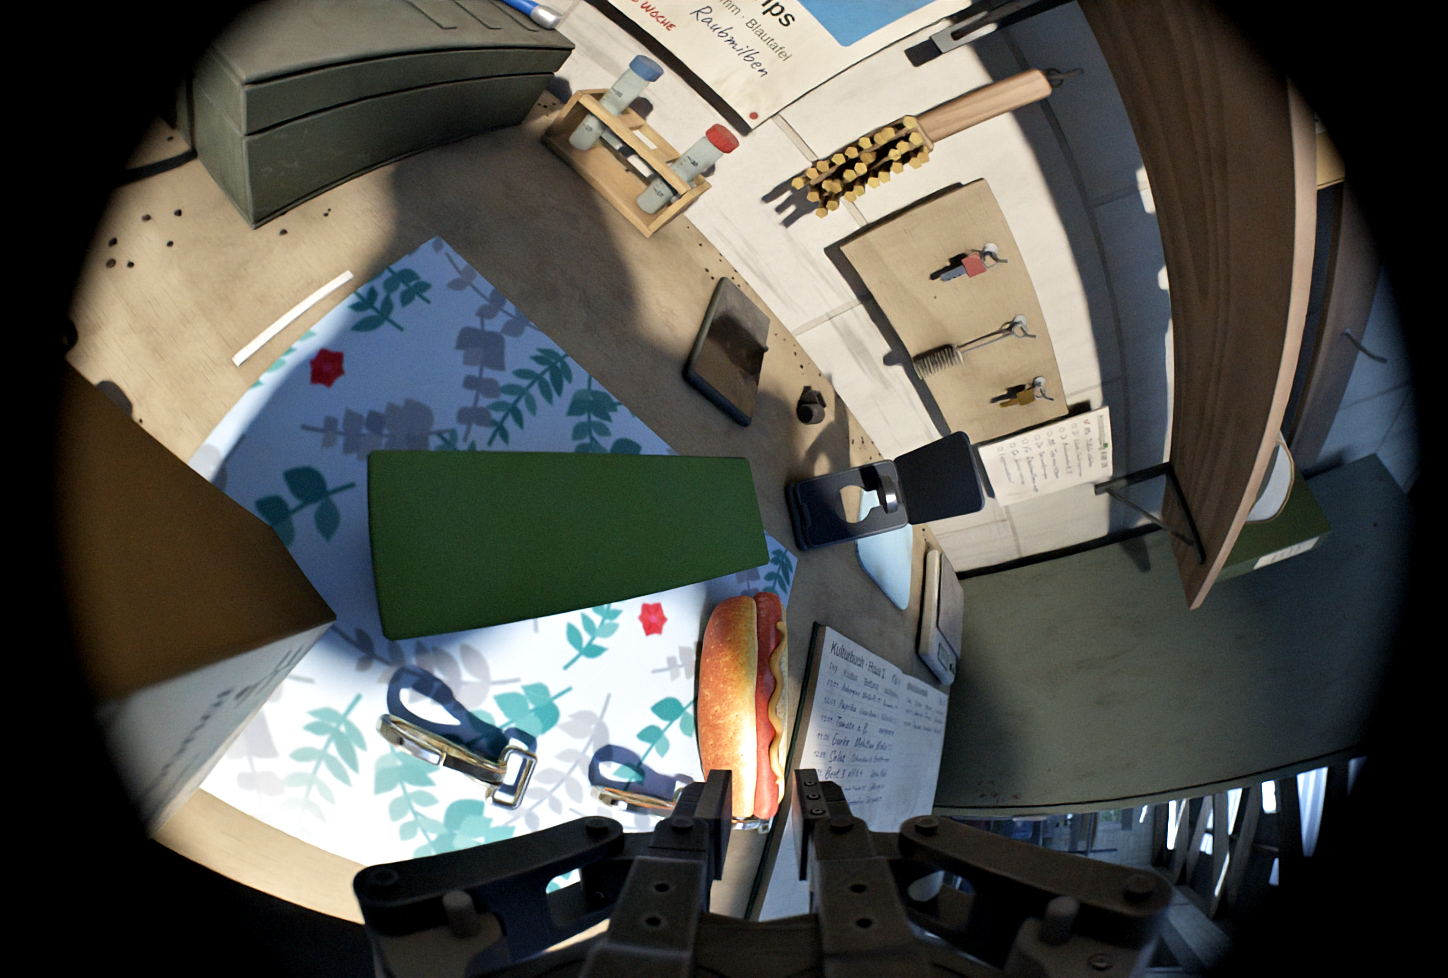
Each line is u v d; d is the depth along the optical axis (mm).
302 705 83
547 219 243
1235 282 123
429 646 138
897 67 218
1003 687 580
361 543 126
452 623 76
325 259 120
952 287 353
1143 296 282
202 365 68
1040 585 645
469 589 82
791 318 487
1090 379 397
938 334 400
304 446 111
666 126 320
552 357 226
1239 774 164
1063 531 631
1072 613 561
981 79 198
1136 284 278
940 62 200
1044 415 425
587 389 241
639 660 218
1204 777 208
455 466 87
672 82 276
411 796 103
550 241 242
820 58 214
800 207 371
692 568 136
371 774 94
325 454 119
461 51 106
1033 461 496
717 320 344
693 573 136
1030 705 520
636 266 302
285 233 97
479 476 91
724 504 156
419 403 160
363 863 69
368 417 138
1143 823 2167
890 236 334
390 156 139
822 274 429
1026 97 164
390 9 61
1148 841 1939
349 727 96
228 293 76
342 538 119
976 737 553
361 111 89
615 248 289
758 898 204
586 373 243
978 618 706
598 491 117
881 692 391
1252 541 243
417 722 120
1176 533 339
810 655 332
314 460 114
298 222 103
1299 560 219
